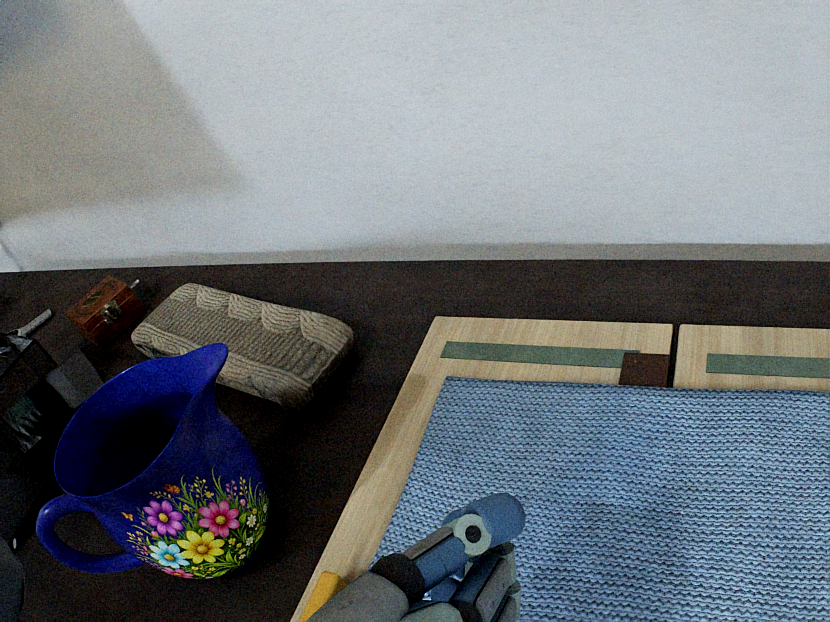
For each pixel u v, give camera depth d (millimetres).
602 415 371
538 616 294
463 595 192
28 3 564
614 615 282
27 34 596
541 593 303
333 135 562
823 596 252
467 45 455
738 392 350
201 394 319
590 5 401
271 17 493
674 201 485
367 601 176
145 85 595
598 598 291
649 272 461
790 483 298
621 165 481
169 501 309
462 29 447
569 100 458
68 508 325
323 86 527
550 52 436
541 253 574
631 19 397
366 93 518
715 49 388
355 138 556
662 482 326
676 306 427
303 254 694
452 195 564
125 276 733
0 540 117
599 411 374
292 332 486
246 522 346
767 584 266
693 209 483
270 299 591
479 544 203
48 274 828
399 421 424
